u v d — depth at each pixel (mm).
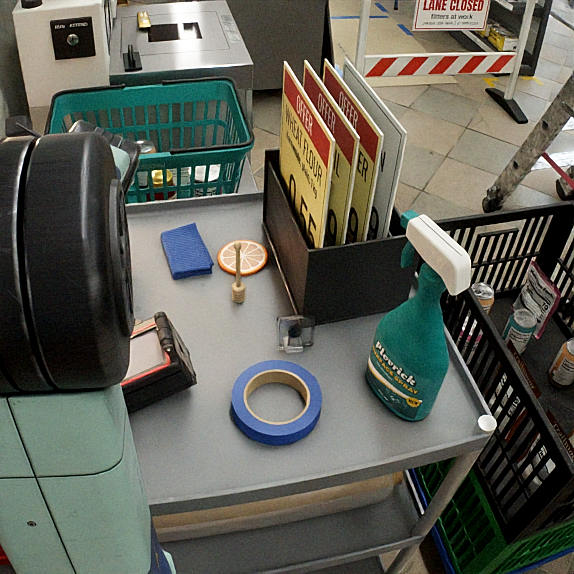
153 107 1493
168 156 1176
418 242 600
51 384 201
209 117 1547
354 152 681
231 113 1407
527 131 3011
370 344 804
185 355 710
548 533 961
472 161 2749
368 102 776
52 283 176
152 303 849
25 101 1706
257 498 619
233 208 1035
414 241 605
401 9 4432
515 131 3003
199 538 881
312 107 718
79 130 559
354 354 790
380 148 683
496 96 3247
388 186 745
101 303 182
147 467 638
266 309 851
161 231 978
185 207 1023
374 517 922
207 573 831
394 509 934
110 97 1397
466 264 568
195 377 706
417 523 877
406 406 685
